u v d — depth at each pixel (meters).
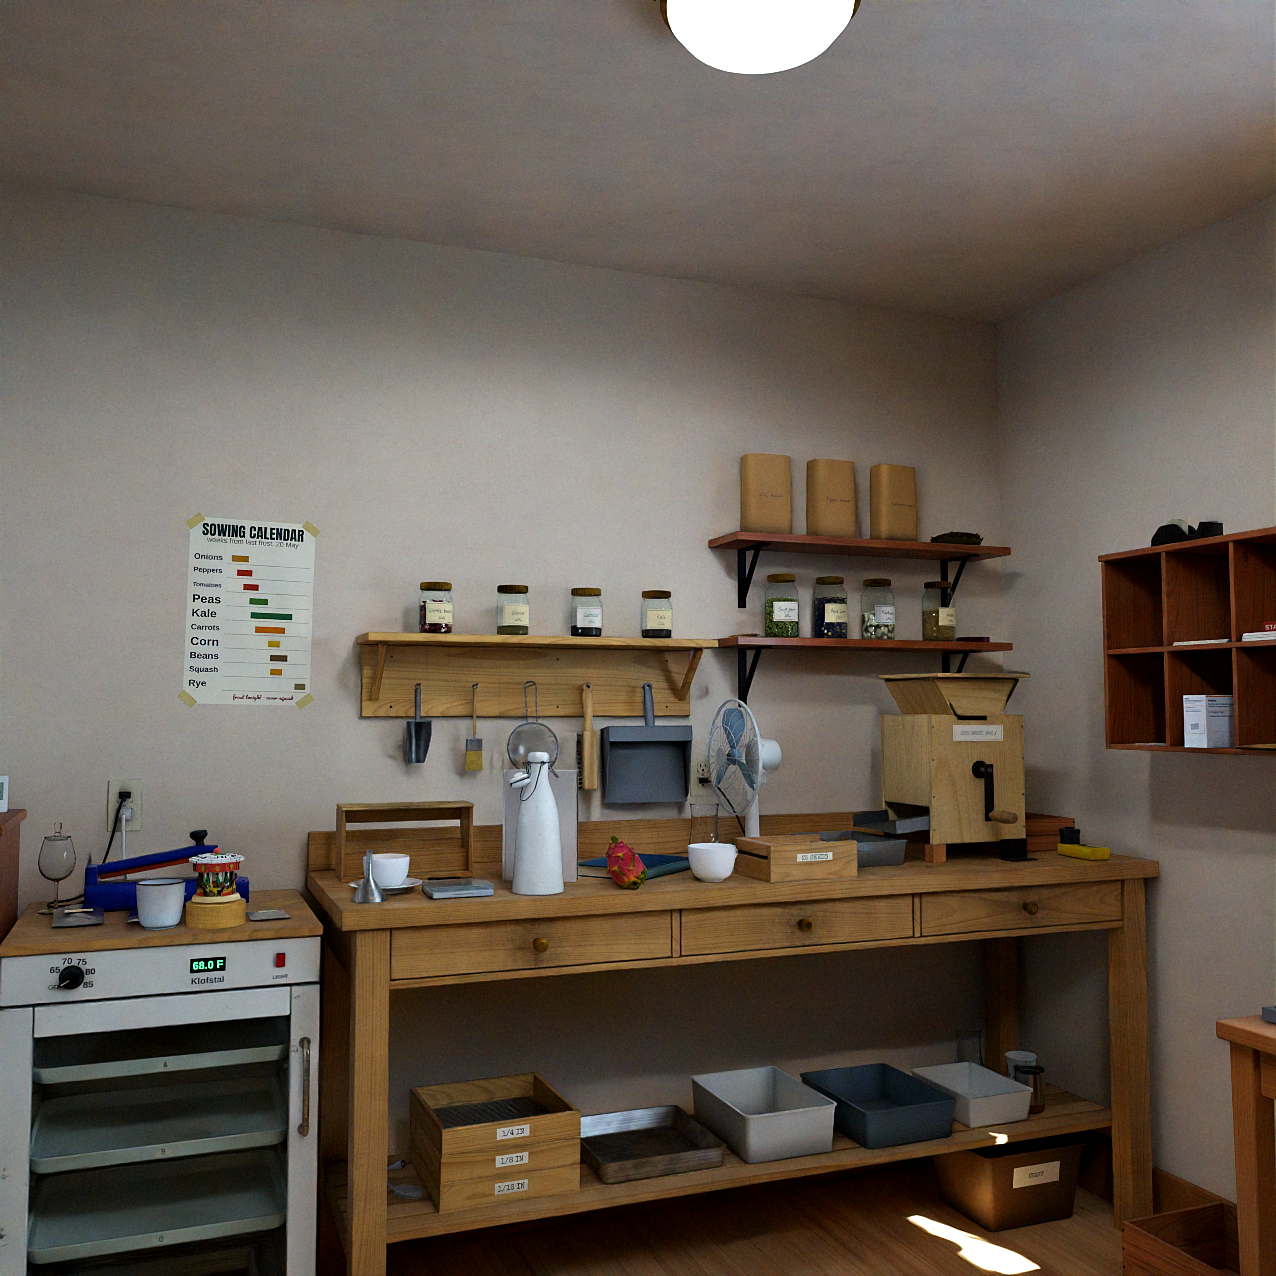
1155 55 2.128
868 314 3.446
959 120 2.363
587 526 3.095
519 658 2.988
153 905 2.229
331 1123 2.677
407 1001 2.859
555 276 3.102
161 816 2.684
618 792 3.035
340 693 2.843
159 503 2.720
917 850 3.155
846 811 3.326
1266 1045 1.956
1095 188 2.672
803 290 3.325
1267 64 2.157
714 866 2.561
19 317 2.637
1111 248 3.021
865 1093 3.082
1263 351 2.722
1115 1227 2.923
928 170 2.583
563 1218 2.948
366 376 2.908
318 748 2.817
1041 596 3.397
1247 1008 2.723
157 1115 2.472
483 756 2.960
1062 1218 2.975
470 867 2.665
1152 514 3.019
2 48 2.105
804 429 3.347
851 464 3.257
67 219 2.684
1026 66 2.164
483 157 2.521
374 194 2.703
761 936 2.564
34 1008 2.112
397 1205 2.439
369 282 2.924
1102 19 2.016
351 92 2.255
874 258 3.088
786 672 3.282
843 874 2.646
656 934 2.476
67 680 2.630
